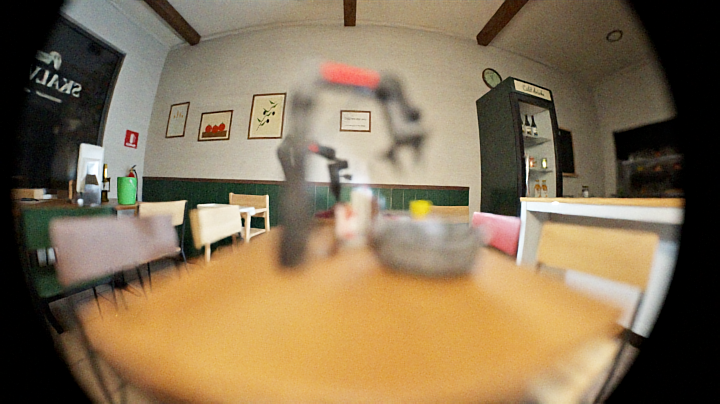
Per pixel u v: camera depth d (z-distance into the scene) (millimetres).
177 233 1942
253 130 1988
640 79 1019
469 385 113
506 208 1516
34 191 553
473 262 334
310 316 242
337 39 2032
